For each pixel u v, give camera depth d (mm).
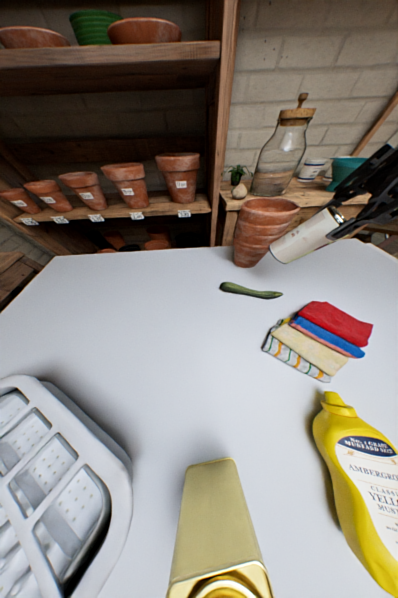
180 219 880
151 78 350
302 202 506
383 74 460
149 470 192
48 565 119
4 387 204
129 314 357
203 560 102
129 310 365
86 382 262
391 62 442
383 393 239
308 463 192
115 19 312
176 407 235
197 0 350
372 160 182
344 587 140
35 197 638
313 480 183
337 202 223
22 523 133
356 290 386
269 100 496
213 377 262
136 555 154
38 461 175
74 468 151
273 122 543
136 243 1047
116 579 146
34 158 584
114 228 942
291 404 233
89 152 576
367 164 187
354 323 300
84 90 423
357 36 401
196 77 356
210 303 372
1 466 173
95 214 540
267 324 328
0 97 460
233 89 471
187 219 882
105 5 350
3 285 547
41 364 285
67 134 543
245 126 549
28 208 538
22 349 307
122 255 529
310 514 167
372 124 564
